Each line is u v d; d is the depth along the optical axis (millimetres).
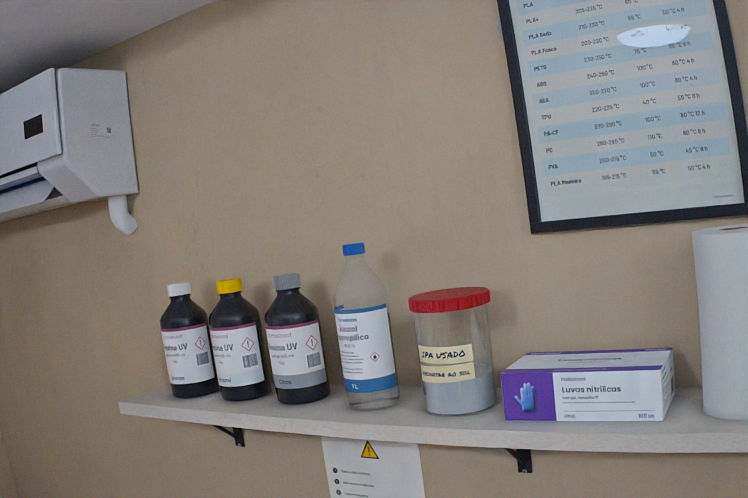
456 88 1107
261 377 1267
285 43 1270
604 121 983
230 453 1490
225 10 1337
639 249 989
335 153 1244
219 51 1358
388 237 1210
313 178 1276
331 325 1298
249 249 1379
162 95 1458
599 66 974
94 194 1440
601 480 1061
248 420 1164
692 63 902
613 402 880
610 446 843
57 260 1748
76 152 1390
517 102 1039
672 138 934
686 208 929
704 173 916
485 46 1071
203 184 1423
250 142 1343
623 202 985
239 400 1253
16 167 1452
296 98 1273
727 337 794
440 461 1214
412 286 1198
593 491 1070
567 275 1053
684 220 948
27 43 1362
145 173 1515
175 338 1310
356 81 1202
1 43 1317
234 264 1405
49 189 1473
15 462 2060
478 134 1098
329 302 1293
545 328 1082
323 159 1259
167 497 1637
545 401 927
